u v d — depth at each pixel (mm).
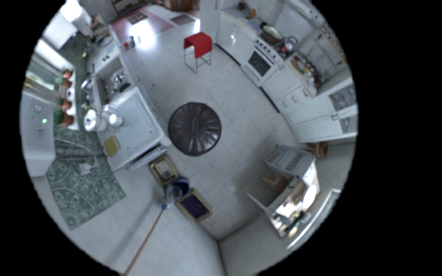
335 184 425
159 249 445
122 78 1137
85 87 832
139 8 3000
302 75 876
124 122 793
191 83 1881
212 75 1909
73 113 634
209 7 1316
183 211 1220
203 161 1575
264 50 1175
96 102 887
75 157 451
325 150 950
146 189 1008
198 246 775
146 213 717
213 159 1575
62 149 372
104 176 615
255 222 1144
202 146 934
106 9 2248
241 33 1304
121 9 2696
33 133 119
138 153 784
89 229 220
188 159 1590
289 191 789
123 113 838
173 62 2015
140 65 2046
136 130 800
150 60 2063
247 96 1791
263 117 1691
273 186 1385
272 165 1234
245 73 1908
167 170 1480
